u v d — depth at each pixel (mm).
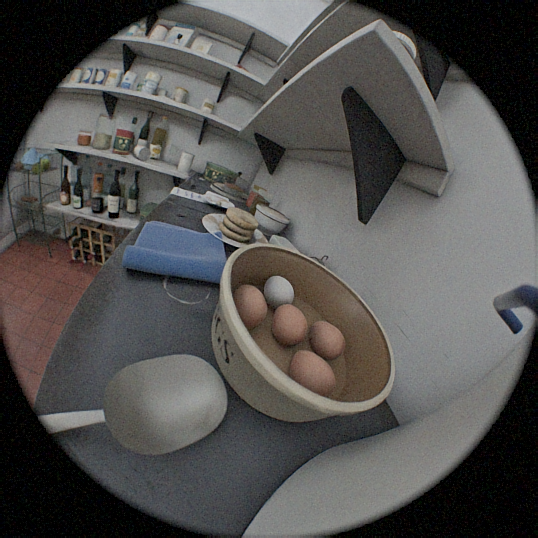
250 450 85
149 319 137
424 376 143
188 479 51
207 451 73
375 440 67
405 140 161
